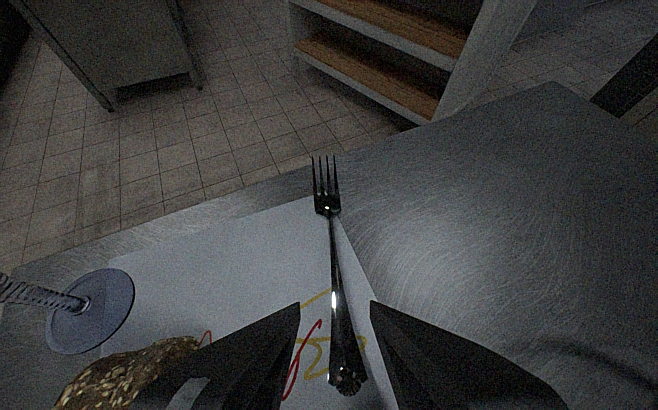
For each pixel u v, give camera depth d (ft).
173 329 0.638
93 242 0.770
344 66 5.158
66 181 4.612
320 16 5.764
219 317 0.653
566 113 1.096
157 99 5.938
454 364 0.201
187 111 5.693
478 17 2.970
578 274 0.712
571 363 0.597
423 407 0.265
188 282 0.702
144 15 4.661
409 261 0.734
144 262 0.734
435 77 4.724
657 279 0.704
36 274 0.717
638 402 0.557
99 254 0.749
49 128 5.403
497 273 0.715
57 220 4.166
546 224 0.799
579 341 0.622
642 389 0.570
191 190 4.492
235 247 0.759
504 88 6.136
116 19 4.544
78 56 4.713
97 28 4.530
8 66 6.680
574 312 0.658
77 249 0.758
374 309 0.376
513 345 0.618
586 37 7.523
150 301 0.675
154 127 5.404
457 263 0.731
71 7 4.205
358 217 0.815
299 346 0.617
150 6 4.601
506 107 1.119
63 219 4.176
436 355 0.217
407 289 0.691
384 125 5.417
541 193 0.865
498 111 1.104
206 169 4.757
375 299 0.676
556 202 0.845
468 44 3.209
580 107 1.118
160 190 4.494
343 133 5.285
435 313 0.658
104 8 4.375
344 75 5.120
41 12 4.109
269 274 0.714
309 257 0.741
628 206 0.835
